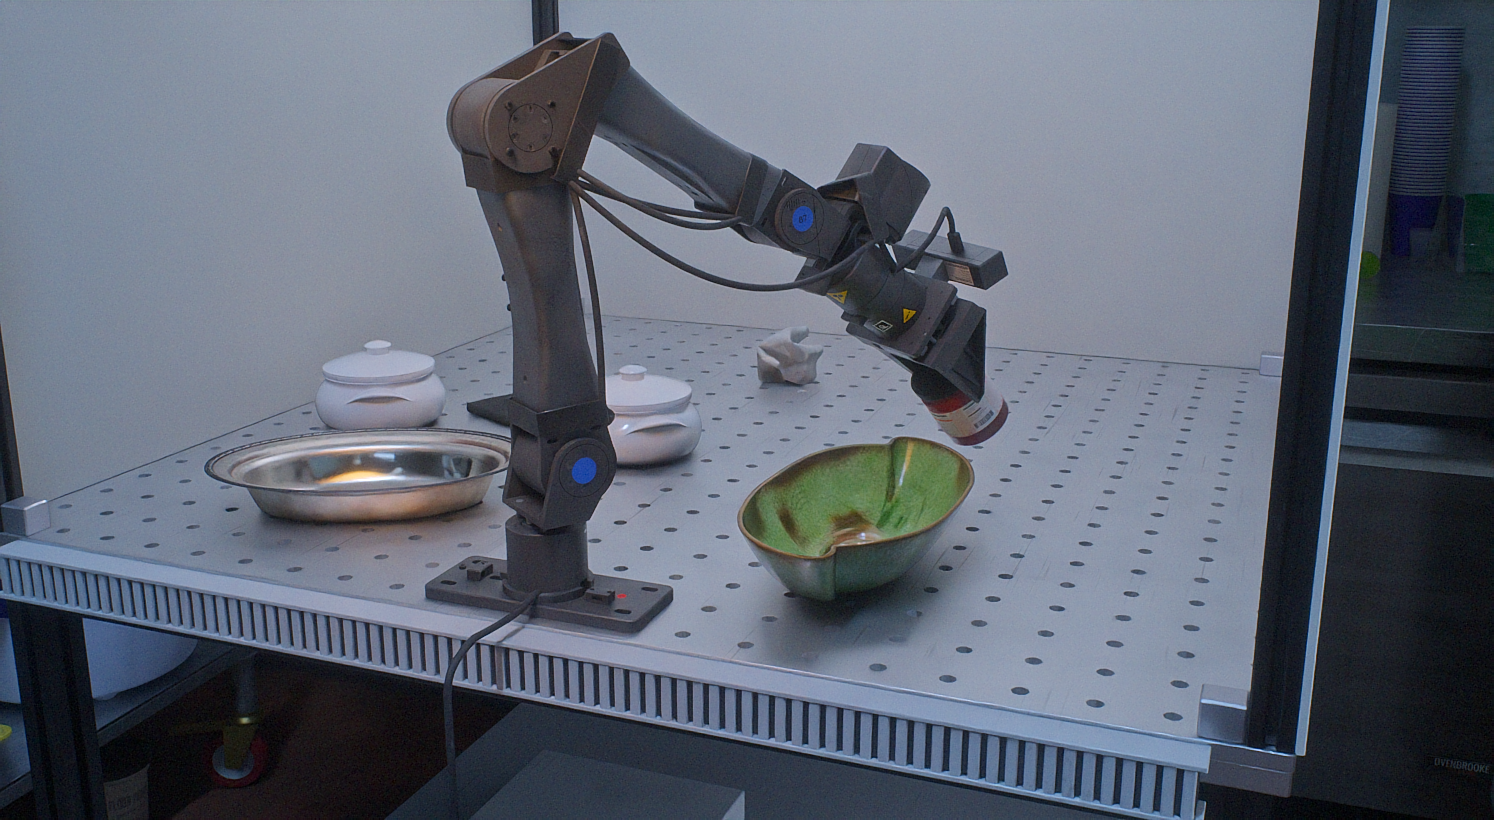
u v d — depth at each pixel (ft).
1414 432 6.840
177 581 3.839
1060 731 3.041
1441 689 6.997
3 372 4.122
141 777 7.482
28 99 4.230
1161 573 3.884
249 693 7.823
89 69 4.430
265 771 8.154
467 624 3.571
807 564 3.405
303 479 4.547
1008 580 3.833
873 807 6.384
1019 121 6.258
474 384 5.873
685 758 6.803
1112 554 4.021
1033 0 6.114
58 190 4.363
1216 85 5.930
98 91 4.471
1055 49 6.130
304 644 3.722
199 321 4.980
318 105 5.468
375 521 4.252
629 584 3.713
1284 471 2.795
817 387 5.837
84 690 4.417
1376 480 6.860
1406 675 7.037
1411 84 8.336
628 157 6.985
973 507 4.406
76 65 4.383
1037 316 6.437
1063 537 4.152
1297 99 5.830
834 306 6.781
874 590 3.764
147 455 4.810
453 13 6.261
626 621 3.492
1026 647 3.425
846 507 4.203
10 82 4.166
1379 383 6.749
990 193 6.381
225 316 5.099
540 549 3.565
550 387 3.463
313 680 9.276
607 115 3.398
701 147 3.560
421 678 3.588
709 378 5.980
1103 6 6.017
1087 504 4.436
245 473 4.383
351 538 4.132
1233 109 5.928
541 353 3.444
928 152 6.438
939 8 6.266
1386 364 6.915
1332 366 2.716
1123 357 6.341
